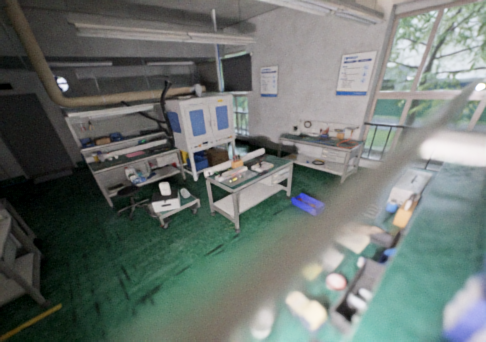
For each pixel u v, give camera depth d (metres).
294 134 4.236
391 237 1.410
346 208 0.211
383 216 1.637
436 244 0.964
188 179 4.197
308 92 3.914
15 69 4.127
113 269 2.235
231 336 0.113
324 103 3.771
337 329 0.938
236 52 5.090
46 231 2.942
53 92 2.754
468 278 0.802
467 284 0.781
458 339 0.614
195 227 2.785
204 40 2.847
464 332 0.594
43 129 4.855
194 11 3.576
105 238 2.711
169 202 2.685
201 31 2.729
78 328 1.702
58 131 4.898
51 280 2.161
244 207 2.794
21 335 1.684
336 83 3.487
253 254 2.286
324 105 3.785
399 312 0.708
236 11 3.748
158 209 2.700
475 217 1.112
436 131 0.430
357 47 3.077
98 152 3.305
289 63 3.967
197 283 2.005
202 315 0.124
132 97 3.399
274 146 5.108
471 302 0.595
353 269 1.220
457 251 0.920
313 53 3.571
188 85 6.632
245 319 0.120
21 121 4.571
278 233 2.563
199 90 3.710
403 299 0.747
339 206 0.229
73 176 4.798
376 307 0.729
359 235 1.467
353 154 3.477
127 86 5.516
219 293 0.136
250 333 0.114
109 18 3.465
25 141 4.724
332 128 3.832
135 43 3.828
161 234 2.704
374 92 3.298
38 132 4.816
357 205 0.214
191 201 2.899
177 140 3.876
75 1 2.817
